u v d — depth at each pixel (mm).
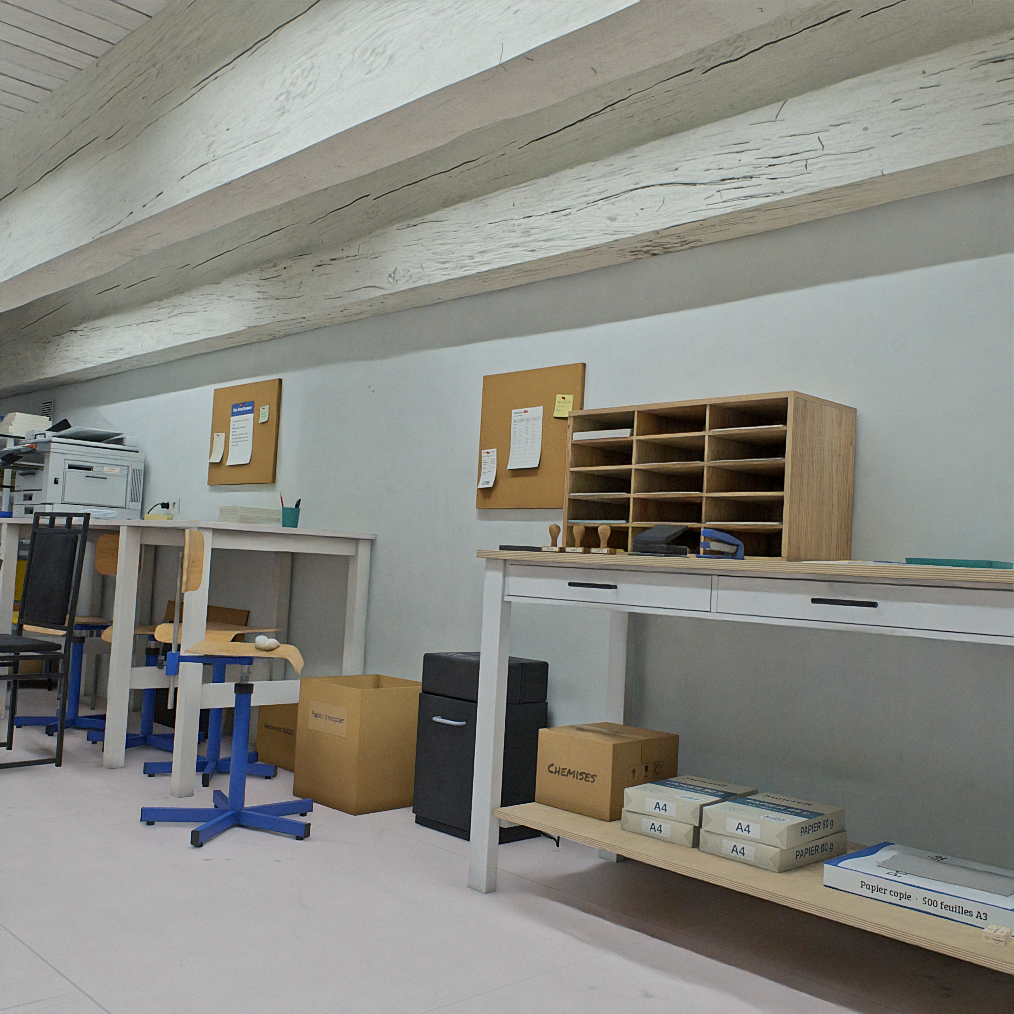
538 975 2235
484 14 2048
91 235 3391
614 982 2219
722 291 3105
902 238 2713
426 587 3980
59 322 6541
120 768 4083
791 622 2191
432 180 3948
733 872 2306
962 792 2498
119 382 6119
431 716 3437
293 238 4629
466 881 2870
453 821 3322
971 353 2562
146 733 4537
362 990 2107
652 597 2455
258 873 2840
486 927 2514
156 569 5599
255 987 2094
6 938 2279
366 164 2538
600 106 3353
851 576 2103
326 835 3266
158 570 5581
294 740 4193
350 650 4162
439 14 2152
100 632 5520
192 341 5084
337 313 4295
